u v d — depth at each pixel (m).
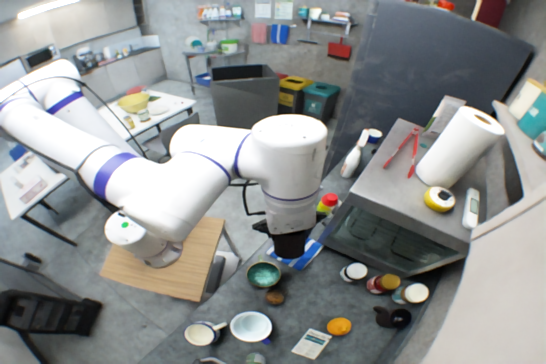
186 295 0.722
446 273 0.599
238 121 2.244
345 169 0.973
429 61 0.800
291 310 0.623
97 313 1.164
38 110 0.299
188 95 3.389
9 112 0.260
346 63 2.191
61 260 1.413
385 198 0.463
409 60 0.854
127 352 0.991
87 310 1.057
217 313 0.604
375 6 0.690
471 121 0.326
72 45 2.295
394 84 1.010
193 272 0.789
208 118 2.865
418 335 0.457
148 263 0.782
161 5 2.396
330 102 2.482
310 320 0.599
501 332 0.070
